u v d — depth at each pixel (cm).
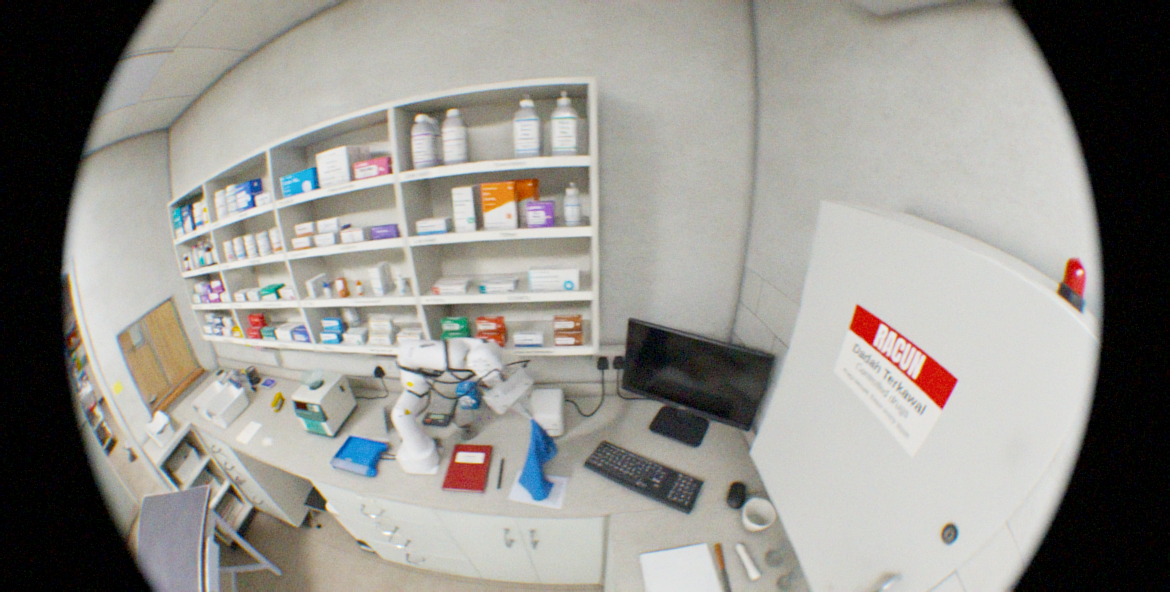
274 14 53.6
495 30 83.0
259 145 89.8
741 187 106.0
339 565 112.4
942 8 14.6
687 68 89.3
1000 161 17.3
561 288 99.2
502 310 123.7
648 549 74.3
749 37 82.8
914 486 21.2
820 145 66.0
